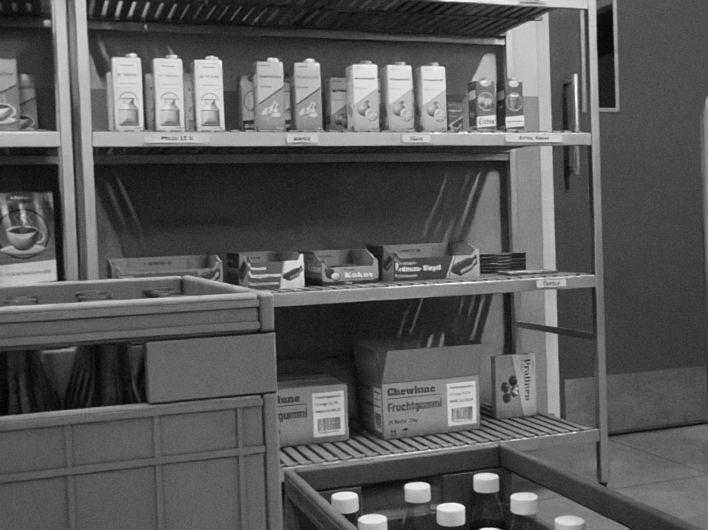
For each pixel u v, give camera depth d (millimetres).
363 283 2421
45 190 2548
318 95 2359
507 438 2463
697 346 3317
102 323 627
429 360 2502
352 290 2304
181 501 648
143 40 2628
